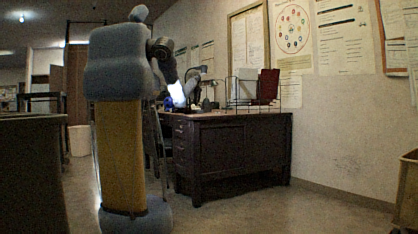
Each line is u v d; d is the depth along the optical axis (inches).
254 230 68.85
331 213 75.09
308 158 99.67
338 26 83.01
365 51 74.62
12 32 219.24
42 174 21.97
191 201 92.28
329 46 87.77
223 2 147.63
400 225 47.80
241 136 94.42
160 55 66.83
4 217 17.53
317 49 93.00
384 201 68.82
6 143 18.49
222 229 70.20
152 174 126.86
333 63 87.01
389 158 68.50
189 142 87.19
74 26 247.83
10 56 334.59
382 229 58.04
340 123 86.03
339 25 82.56
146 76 59.25
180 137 93.40
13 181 18.95
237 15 135.47
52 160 23.12
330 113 89.83
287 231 66.68
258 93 98.80
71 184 102.65
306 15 95.65
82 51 232.07
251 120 95.86
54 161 23.34
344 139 84.60
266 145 100.55
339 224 66.62
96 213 76.29
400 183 48.56
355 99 80.00
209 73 165.22
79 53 230.89
